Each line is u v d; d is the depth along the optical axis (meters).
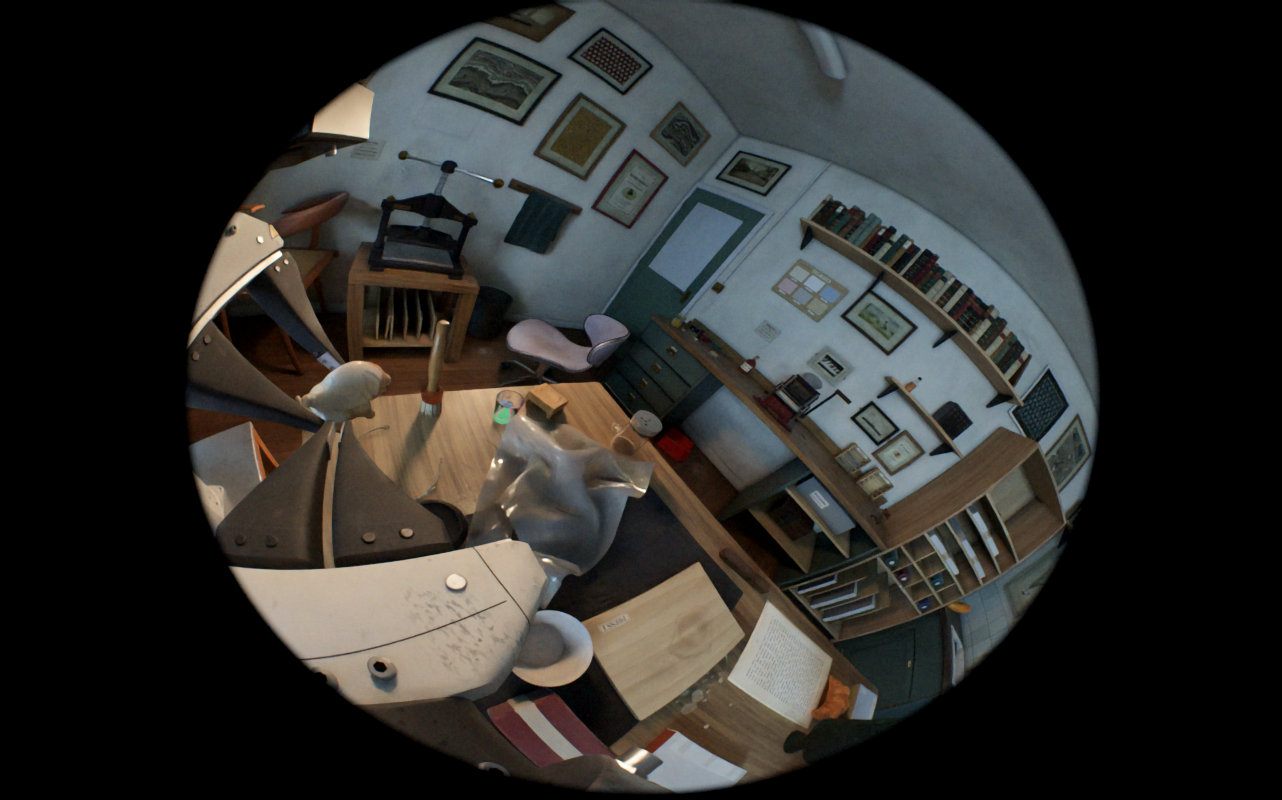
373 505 0.062
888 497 1.430
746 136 1.624
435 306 1.557
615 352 2.854
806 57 0.396
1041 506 0.520
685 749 0.118
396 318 1.313
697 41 0.560
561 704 0.140
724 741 0.143
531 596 0.057
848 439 1.608
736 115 1.350
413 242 0.914
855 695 0.225
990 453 0.863
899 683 0.445
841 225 1.271
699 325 2.189
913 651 0.610
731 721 0.181
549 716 0.122
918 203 1.015
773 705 0.216
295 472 0.051
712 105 1.285
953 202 0.730
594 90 0.926
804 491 1.423
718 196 1.932
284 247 0.585
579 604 0.285
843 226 1.269
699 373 1.665
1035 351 0.682
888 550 1.050
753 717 0.191
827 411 1.688
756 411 1.440
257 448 0.204
